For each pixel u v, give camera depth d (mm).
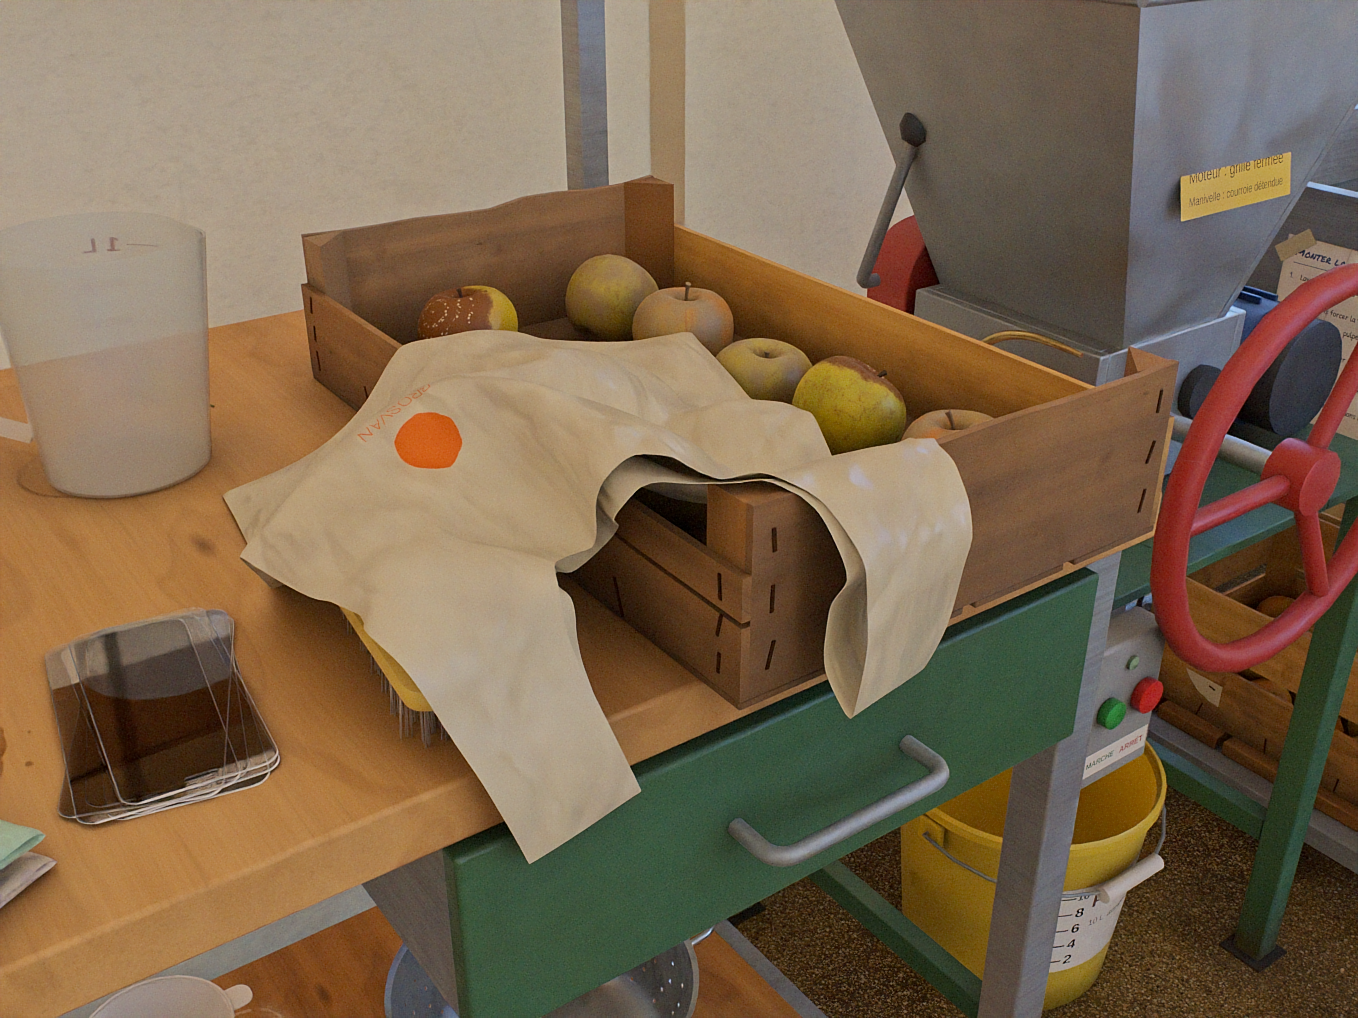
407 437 647
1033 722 839
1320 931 1672
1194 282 1196
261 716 626
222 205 1182
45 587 727
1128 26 961
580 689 593
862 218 1637
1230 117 1084
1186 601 1059
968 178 1205
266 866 542
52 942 502
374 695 641
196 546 767
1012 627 785
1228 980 1602
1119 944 1652
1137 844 1472
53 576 737
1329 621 1418
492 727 574
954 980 1353
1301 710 1476
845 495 599
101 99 1092
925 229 1304
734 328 1055
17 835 519
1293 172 1190
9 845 514
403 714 627
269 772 589
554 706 589
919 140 1217
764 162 1517
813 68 1506
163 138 1132
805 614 631
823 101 1533
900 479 612
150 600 715
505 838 611
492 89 1293
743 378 867
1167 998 1578
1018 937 989
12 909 517
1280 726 1754
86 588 726
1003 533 699
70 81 1074
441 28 1241
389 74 1229
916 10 1123
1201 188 1108
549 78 1323
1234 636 1774
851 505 597
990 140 1151
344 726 619
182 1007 1141
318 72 1190
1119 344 1184
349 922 1378
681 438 631
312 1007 1281
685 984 1172
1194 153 1082
